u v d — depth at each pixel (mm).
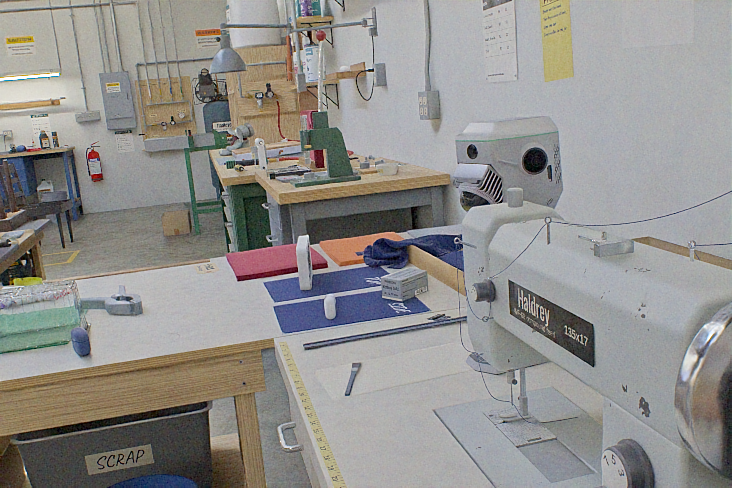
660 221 1376
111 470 1747
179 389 1305
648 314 525
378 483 790
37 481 1708
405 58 2828
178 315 1516
